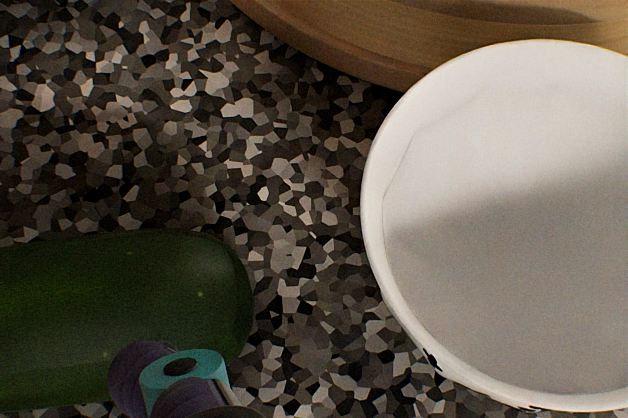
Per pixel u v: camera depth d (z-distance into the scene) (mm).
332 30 350
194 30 368
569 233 322
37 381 278
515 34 327
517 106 305
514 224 325
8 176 343
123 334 278
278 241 338
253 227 340
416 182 307
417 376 322
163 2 373
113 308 278
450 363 250
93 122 352
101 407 314
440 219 317
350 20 341
